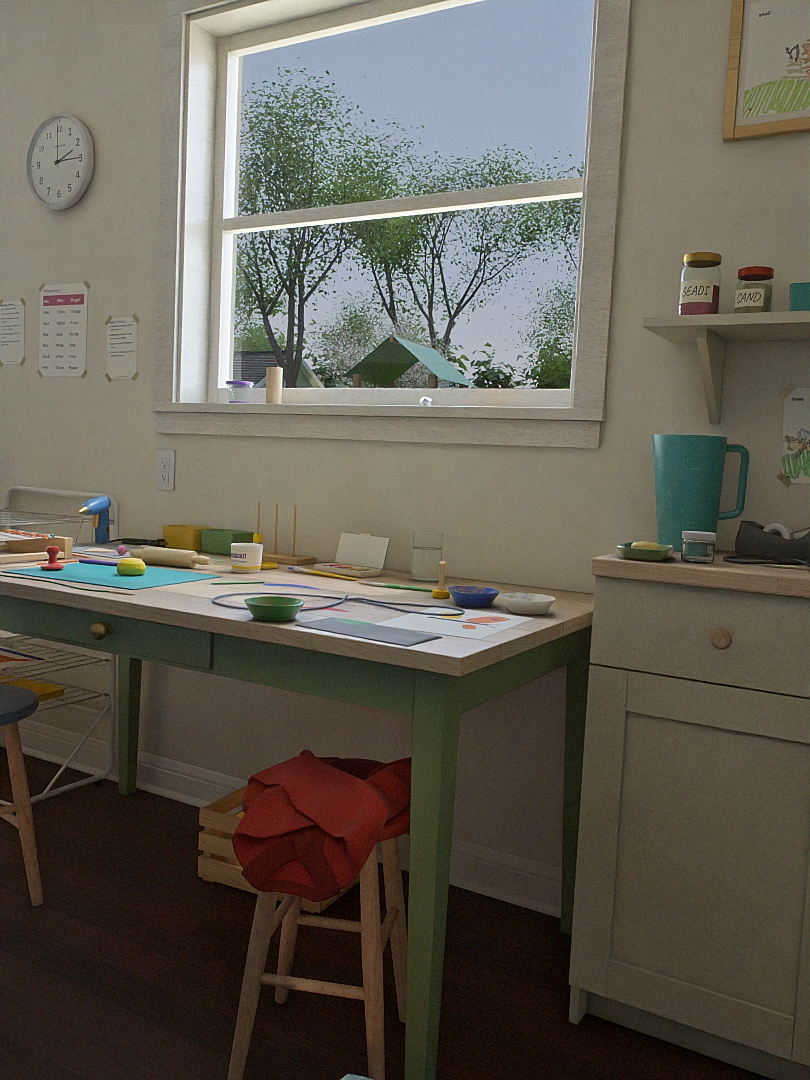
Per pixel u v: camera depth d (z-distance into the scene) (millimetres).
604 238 1952
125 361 2703
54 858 2244
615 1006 1684
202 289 2644
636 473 1958
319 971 1808
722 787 1513
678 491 1769
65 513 2869
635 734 1582
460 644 1376
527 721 2113
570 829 1976
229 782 2572
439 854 1379
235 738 2562
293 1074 1504
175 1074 1490
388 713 2303
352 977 1793
